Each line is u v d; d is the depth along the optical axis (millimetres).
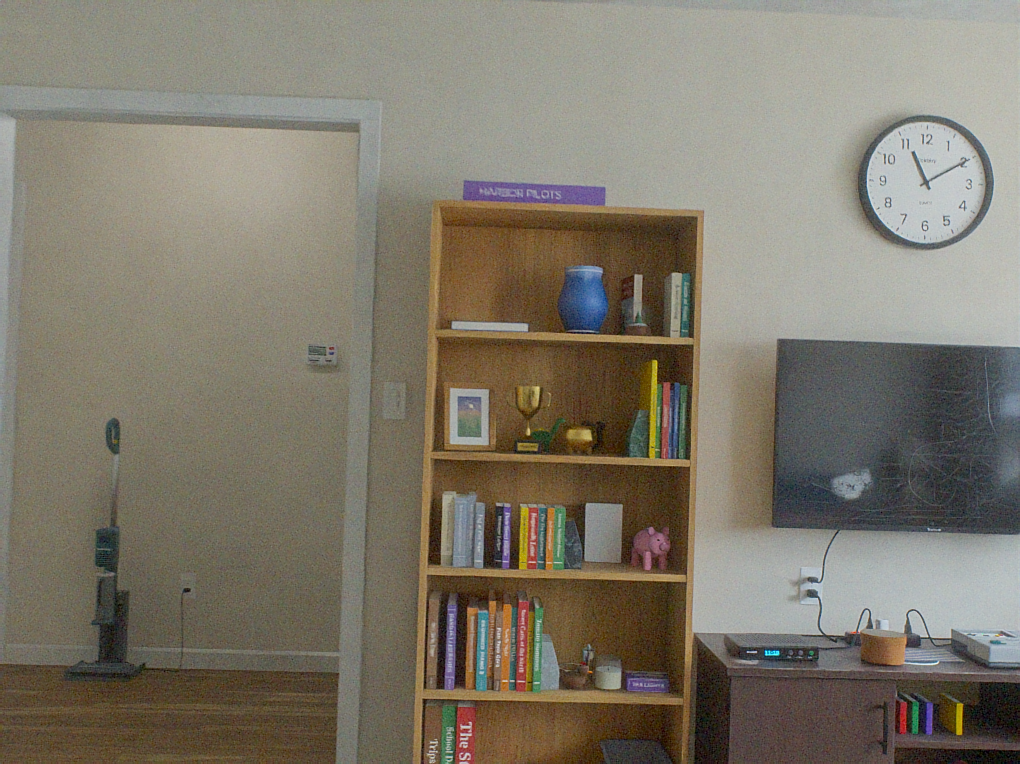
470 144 3127
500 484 3099
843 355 3011
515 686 2859
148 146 4509
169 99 3085
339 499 4501
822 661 2786
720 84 3154
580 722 3091
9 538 4446
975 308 3164
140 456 4479
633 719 3096
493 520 3096
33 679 4202
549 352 3112
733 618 3120
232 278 4508
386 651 3085
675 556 2988
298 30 3118
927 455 3012
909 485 3008
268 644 4478
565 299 2901
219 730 3633
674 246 3131
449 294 3107
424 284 3113
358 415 3082
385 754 3079
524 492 3101
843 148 3162
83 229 4493
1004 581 3148
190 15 3109
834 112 3163
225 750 3428
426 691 2793
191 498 4482
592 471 3108
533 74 3137
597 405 3113
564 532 2843
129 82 3099
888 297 3156
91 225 4494
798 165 3156
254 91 3110
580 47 3143
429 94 3126
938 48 3178
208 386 4495
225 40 3110
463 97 3129
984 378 3022
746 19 3161
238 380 4499
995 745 2754
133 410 4482
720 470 3128
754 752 2702
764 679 2707
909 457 3010
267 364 4505
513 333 2818
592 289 2891
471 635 2833
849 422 3007
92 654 4442
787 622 3125
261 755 3391
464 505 2828
